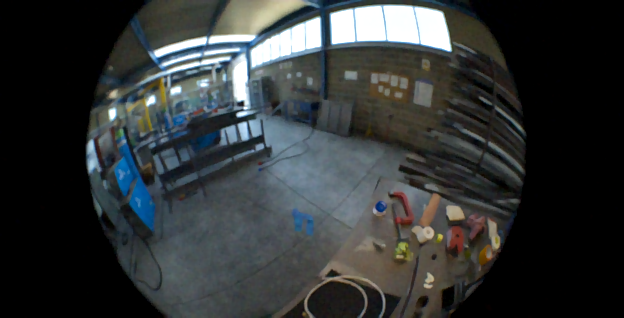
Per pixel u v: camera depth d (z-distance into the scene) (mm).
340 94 3920
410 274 241
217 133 3708
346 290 258
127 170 699
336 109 4050
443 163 1998
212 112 2419
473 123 1187
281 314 183
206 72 12239
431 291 111
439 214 435
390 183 722
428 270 198
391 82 2953
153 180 1844
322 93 4313
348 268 336
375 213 543
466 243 197
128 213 460
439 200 514
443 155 2268
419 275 199
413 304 106
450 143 1790
